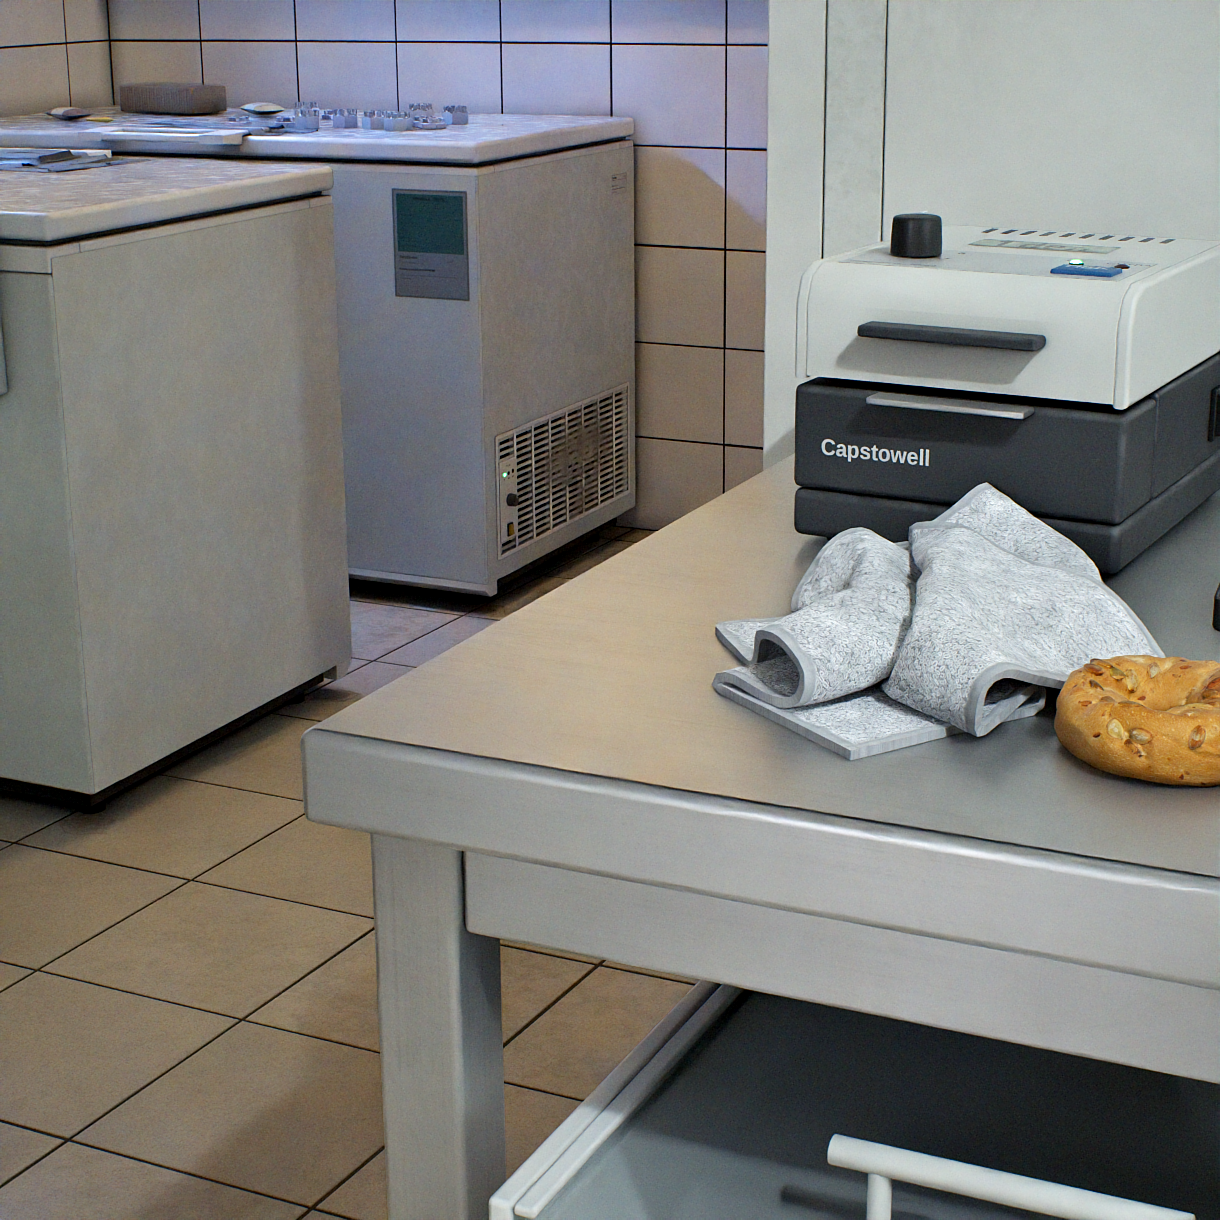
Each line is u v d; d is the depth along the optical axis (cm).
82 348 285.8
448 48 448.4
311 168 330.9
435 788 82.5
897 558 96.5
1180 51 127.6
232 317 315.6
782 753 81.7
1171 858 71.9
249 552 326.8
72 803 313.0
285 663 339.5
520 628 97.1
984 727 82.5
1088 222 132.7
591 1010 250.5
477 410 388.5
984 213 135.3
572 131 406.2
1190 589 102.2
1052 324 100.6
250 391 322.0
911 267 105.4
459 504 395.4
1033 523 100.8
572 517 427.1
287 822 305.8
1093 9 129.1
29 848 297.2
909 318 104.0
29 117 448.8
